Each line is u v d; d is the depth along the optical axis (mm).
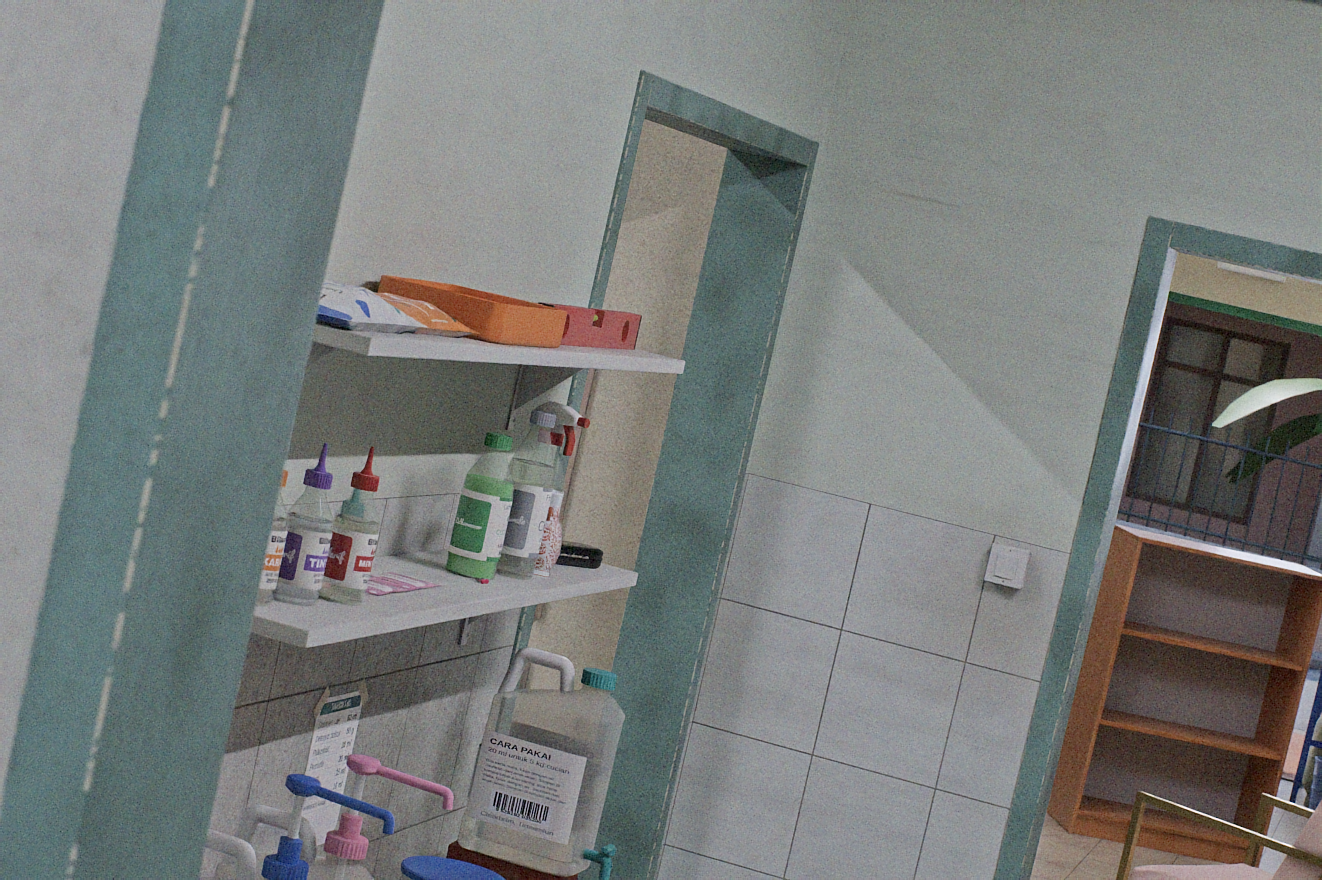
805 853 5376
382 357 3508
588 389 5485
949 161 5286
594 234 4186
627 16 4096
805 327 5371
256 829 3470
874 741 5335
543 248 3985
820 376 5362
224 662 1542
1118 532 10978
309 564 3102
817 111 5266
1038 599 5242
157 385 1402
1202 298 13572
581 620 5507
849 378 5346
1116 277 5195
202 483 1462
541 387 4004
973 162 5273
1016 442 5252
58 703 1420
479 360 3264
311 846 3260
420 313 3207
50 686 1421
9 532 1437
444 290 3362
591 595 5500
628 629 5373
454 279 3681
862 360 5338
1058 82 5224
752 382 5299
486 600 3488
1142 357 5175
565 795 3975
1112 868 10255
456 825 4215
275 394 1524
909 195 5309
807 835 5375
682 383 5339
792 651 5382
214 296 1424
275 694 3430
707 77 4546
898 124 5315
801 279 5372
